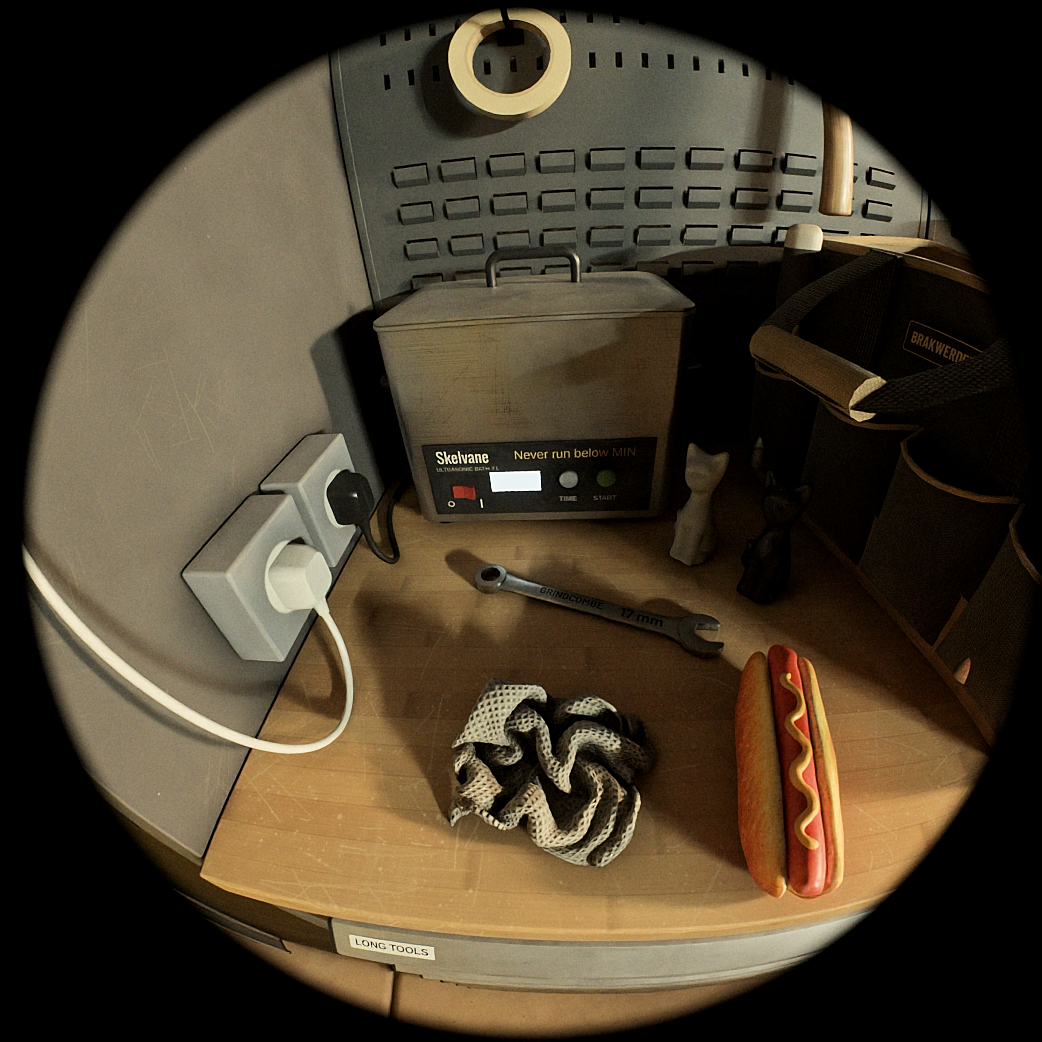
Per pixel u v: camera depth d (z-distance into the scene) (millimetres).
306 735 304
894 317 296
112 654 170
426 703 322
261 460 326
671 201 438
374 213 461
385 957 302
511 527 484
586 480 438
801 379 246
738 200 431
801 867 184
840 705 295
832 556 416
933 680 300
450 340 364
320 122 375
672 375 373
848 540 365
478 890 226
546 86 350
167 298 230
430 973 406
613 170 428
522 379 382
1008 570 202
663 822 249
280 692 334
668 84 374
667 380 376
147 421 223
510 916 215
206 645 265
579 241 473
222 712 274
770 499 333
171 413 240
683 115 391
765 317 509
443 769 283
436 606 398
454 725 308
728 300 495
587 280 409
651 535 459
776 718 253
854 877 208
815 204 429
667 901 215
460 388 389
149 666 220
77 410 178
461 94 390
